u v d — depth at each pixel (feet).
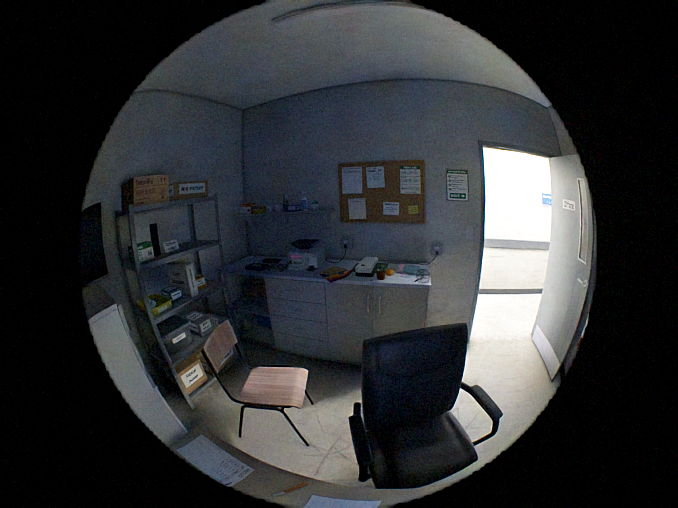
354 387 6.168
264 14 2.440
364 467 2.026
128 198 3.741
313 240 7.932
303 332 7.206
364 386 3.080
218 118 7.079
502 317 8.752
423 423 3.205
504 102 5.300
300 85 6.757
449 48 3.753
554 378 3.785
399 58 4.890
